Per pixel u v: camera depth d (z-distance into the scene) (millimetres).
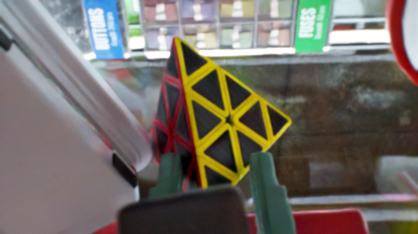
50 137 249
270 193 238
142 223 91
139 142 308
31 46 251
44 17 257
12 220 275
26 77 231
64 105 251
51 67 261
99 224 287
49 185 266
